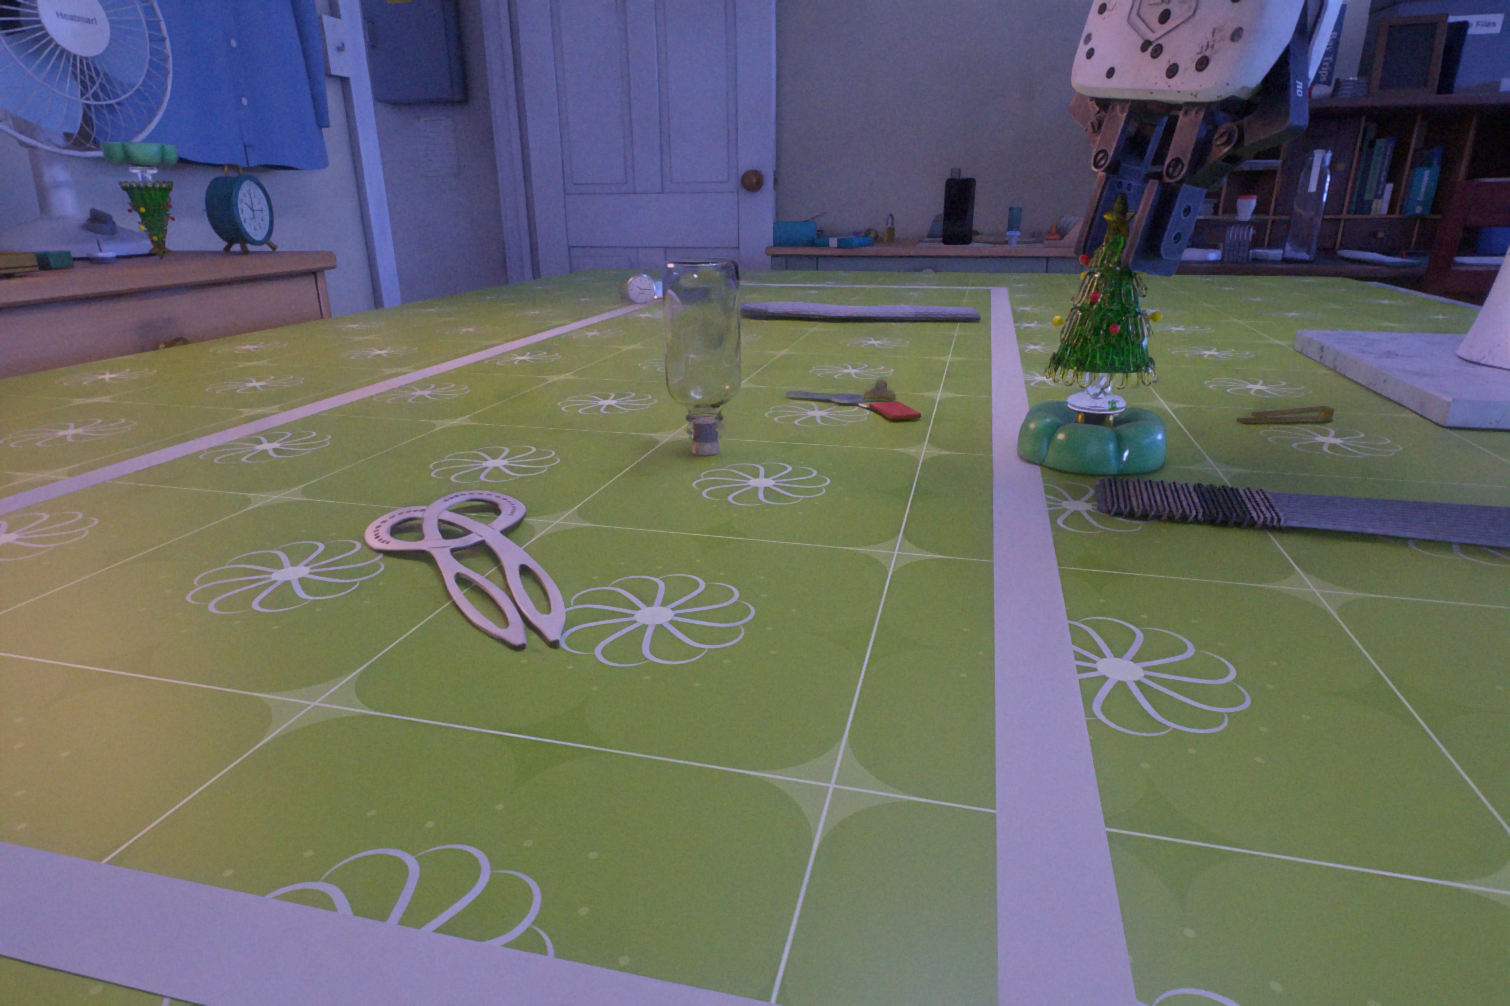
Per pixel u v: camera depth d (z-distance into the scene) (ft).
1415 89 6.395
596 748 0.713
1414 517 1.153
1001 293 3.931
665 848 0.602
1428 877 0.570
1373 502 1.208
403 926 0.539
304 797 0.658
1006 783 0.664
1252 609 0.938
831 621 0.921
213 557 1.104
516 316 3.336
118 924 0.542
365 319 3.296
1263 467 1.420
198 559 1.098
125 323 3.015
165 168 4.971
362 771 0.687
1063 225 7.767
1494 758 0.689
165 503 1.304
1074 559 1.071
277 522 1.222
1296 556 1.073
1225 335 2.725
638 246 8.973
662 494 1.320
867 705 0.769
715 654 0.857
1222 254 6.945
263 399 1.982
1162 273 1.358
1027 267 7.063
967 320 3.107
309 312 3.856
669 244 8.875
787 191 9.080
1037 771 0.678
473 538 1.102
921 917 0.543
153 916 0.548
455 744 0.720
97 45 3.381
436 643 0.884
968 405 1.857
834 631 0.900
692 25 8.145
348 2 6.212
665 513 1.241
